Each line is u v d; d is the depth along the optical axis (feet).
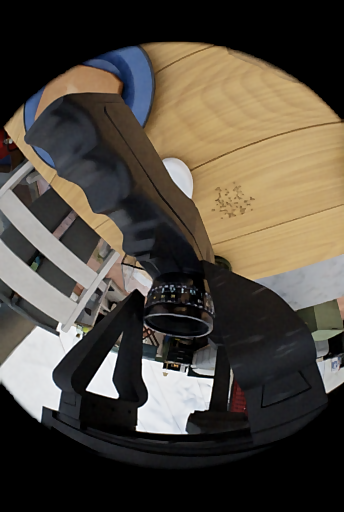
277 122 0.377
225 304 0.170
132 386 0.241
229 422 0.530
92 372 0.188
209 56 0.246
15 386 2.201
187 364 8.766
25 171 0.936
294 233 0.702
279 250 0.803
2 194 0.820
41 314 1.907
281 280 1.457
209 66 0.280
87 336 0.248
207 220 0.763
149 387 7.331
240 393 3.260
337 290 1.410
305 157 0.433
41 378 3.167
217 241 0.847
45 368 3.601
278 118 0.365
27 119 0.369
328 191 0.490
